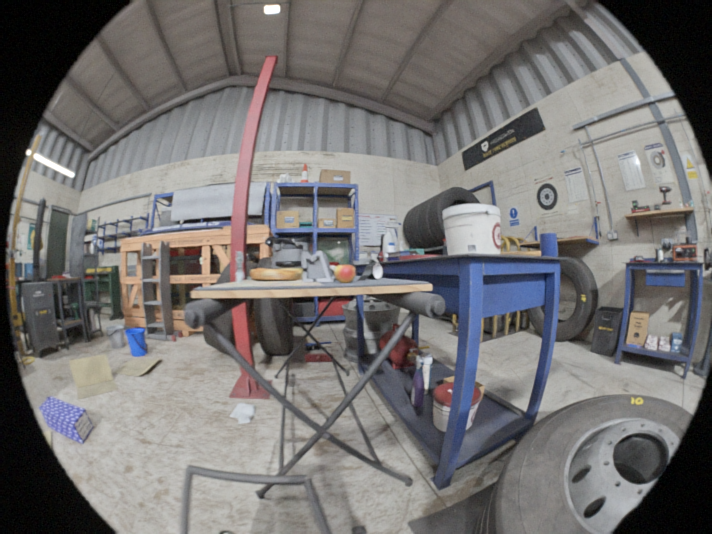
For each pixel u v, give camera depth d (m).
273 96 3.935
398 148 4.670
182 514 0.131
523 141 2.446
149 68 1.683
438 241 3.608
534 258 0.631
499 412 0.858
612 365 1.024
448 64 2.850
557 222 2.168
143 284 2.059
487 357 1.947
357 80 3.865
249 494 0.516
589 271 1.656
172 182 3.335
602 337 1.305
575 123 1.499
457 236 0.704
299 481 0.286
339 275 0.674
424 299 0.557
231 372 1.676
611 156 1.167
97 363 0.806
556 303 0.709
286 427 1.051
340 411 0.592
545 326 0.740
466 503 0.472
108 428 0.436
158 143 3.213
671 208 0.523
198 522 0.266
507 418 0.792
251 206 3.221
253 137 1.379
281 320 1.858
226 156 3.649
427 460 0.785
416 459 0.803
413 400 1.059
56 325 0.681
